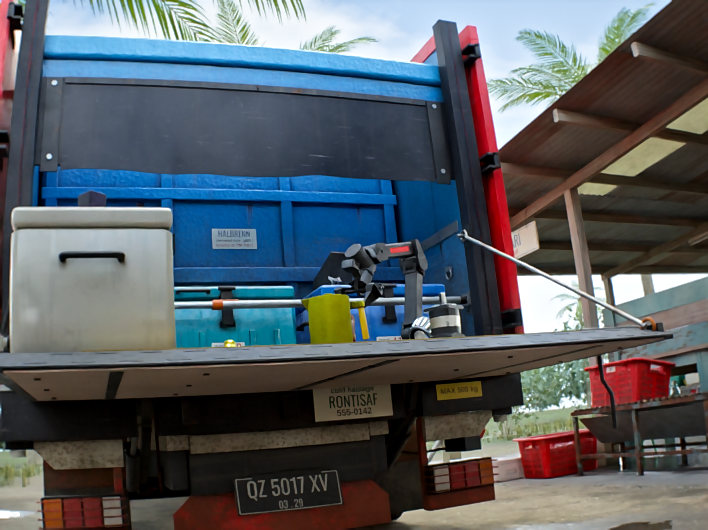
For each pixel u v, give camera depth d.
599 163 5.428
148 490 2.599
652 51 4.031
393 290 3.004
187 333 2.646
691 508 2.740
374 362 1.626
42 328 1.579
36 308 1.584
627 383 4.610
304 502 2.436
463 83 3.168
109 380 1.520
